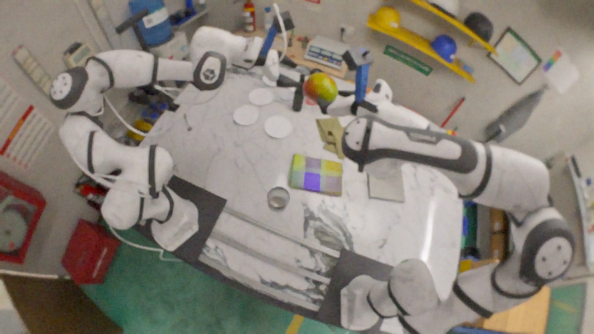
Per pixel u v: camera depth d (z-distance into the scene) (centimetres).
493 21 54.3
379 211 82.4
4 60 35.1
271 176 88.1
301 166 89.2
